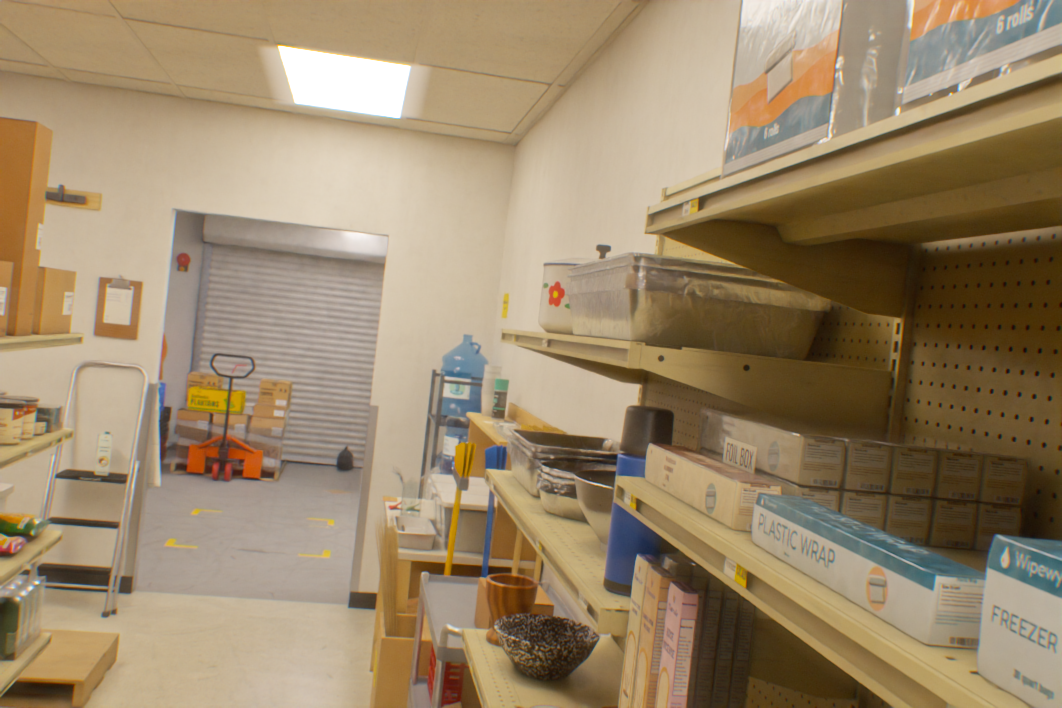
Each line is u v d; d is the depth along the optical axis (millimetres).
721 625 1286
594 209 3685
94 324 5632
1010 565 585
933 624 656
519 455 2269
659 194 2872
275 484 9723
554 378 4076
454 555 3841
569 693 2162
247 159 5746
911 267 1376
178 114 5677
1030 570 567
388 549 3703
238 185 5743
